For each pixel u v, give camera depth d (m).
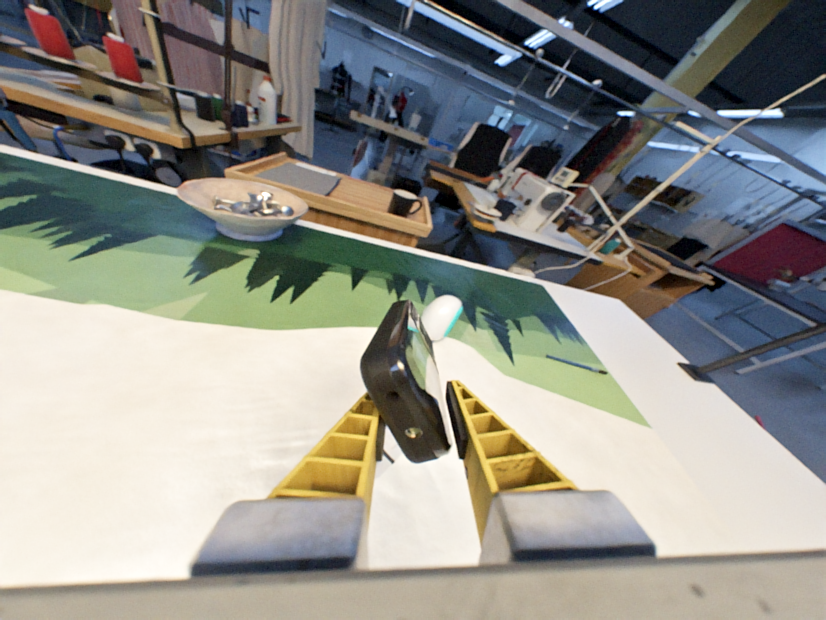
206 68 1.757
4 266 0.306
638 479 0.343
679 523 0.311
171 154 0.907
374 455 0.074
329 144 5.069
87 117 0.769
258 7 6.102
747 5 1.997
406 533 0.225
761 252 2.753
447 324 0.378
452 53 6.740
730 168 4.208
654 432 0.424
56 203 0.418
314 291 0.442
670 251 3.206
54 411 0.218
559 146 8.392
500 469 0.066
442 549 0.224
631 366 0.571
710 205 4.297
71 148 1.888
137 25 1.535
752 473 0.420
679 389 0.556
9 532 0.165
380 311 0.454
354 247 0.611
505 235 1.138
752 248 2.695
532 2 6.139
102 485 0.193
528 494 0.052
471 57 6.847
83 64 0.730
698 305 3.944
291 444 0.252
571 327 0.629
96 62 0.823
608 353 0.585
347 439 0.072
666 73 7.194
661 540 0.288
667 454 0.394
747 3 1.945
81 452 0.203
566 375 0.472
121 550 0.173
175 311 0.328
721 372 2.280
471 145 2.160
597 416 0.413
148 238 0.419
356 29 6.413
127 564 0.169
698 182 4.576
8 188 0.411
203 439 0.234
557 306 0.701
